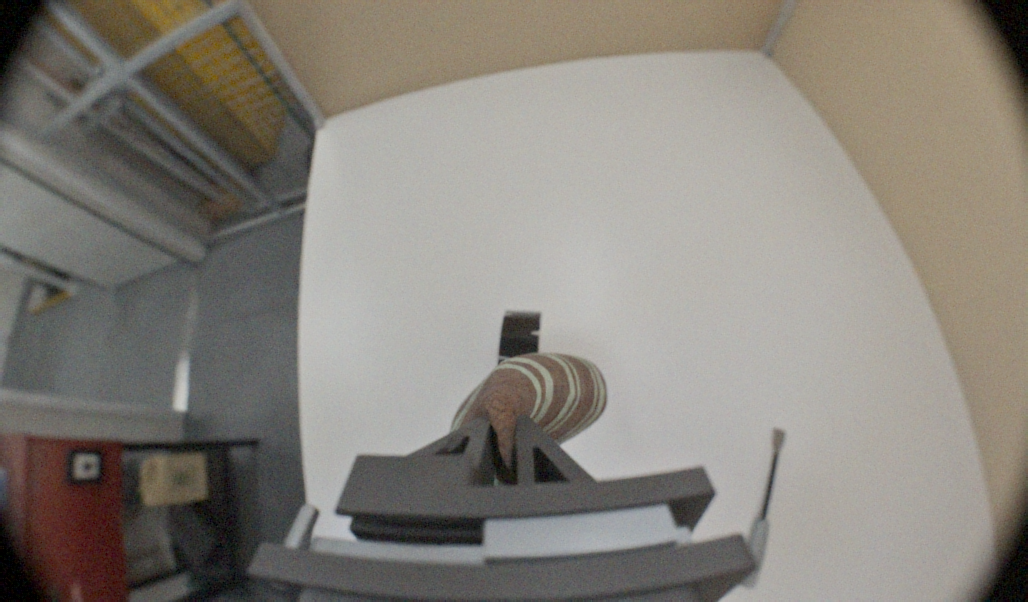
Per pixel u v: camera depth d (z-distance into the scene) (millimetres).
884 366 447
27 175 739
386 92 731
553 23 641
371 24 565
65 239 1130
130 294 1633
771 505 406
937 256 439
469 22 610
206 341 1458
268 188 1755
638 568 50
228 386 1367
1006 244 301
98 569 483
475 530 69
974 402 379
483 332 535
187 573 1055
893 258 508
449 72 719
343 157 696
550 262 565
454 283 567
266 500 1183
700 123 648
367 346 544
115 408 978
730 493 420
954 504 342
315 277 598
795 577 362
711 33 685
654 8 620
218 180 1392
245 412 1319
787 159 603
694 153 621
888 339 460
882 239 524
